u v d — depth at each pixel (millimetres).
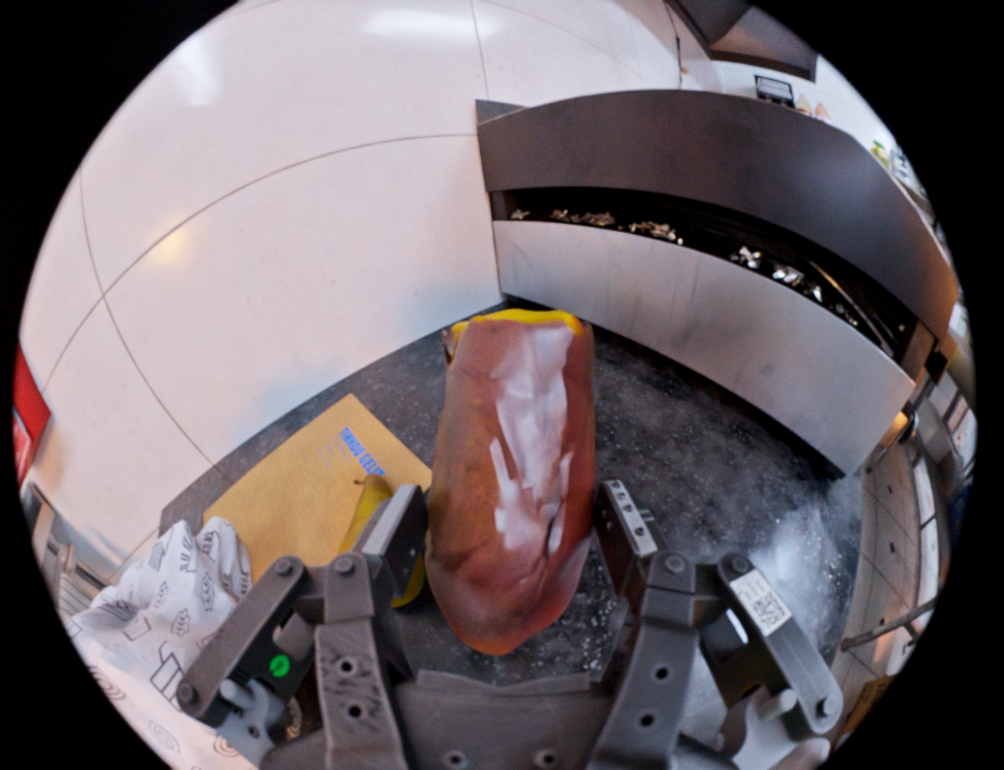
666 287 255
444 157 304
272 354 307
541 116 212
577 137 207
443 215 365
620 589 64
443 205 355
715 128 98
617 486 86
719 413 259
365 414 324
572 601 159
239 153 129
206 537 103
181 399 222
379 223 314
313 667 120
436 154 295
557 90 297
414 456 268
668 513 193
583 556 91
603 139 189
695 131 115
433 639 147
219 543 109
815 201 67
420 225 353
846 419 120
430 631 152
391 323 414
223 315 231
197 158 88
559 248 343
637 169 189
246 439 325
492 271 482
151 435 191
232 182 148
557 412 85
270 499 238
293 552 194
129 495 160
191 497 242
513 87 263
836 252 75
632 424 268
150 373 170
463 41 159
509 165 302
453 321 488
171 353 189
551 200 450
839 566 87
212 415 269
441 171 317
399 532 75
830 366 126
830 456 145
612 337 394
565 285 375
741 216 865
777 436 217
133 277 99
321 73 113
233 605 88
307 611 51
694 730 60
